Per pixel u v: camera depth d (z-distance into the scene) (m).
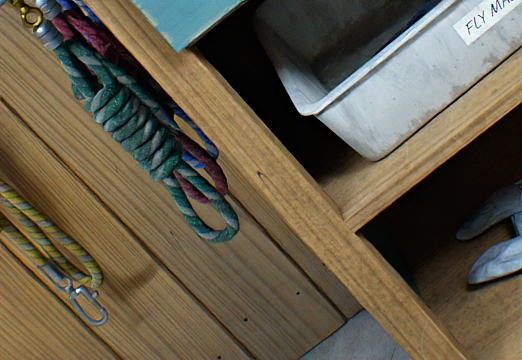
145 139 1.550
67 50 1.523
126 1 1.351
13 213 1.863
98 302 1.922
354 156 1.556
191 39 1.355
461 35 1.471
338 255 1.476
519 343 1.604
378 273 1.491
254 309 2.034
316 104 1.461
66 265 1.904
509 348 1.608
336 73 1.729
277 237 2.003
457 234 1.812
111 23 1.356
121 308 1.998
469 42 1.476
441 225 1.881
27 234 1.939
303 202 1.450
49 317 1.984
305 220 1.457
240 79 1.734
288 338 2.059
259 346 2.056
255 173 1.431
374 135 1.491
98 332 2.004
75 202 1.936
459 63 1.485
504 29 1.484
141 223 1.962
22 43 1.852
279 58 1.609
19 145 1.896
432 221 1.902
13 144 1.894
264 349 2.058
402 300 1.506
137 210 1.955
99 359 2.018
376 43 1.721
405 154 1.489
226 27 1.837
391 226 1.957
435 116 1.505
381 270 1.490
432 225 1.895
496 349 1.621
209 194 1.593
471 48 1.482
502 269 1.693
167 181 1.579
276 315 2.043
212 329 2.033
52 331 1.992
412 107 1.491
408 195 1.989
